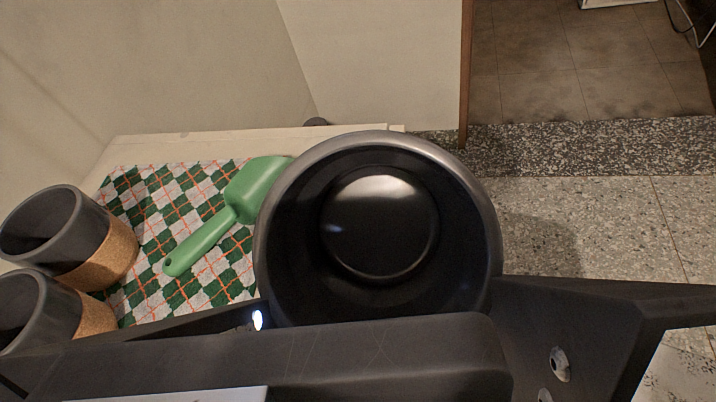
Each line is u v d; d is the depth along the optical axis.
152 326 0.072
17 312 0.313
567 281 0.078
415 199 0.186
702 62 1.404
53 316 0.276
